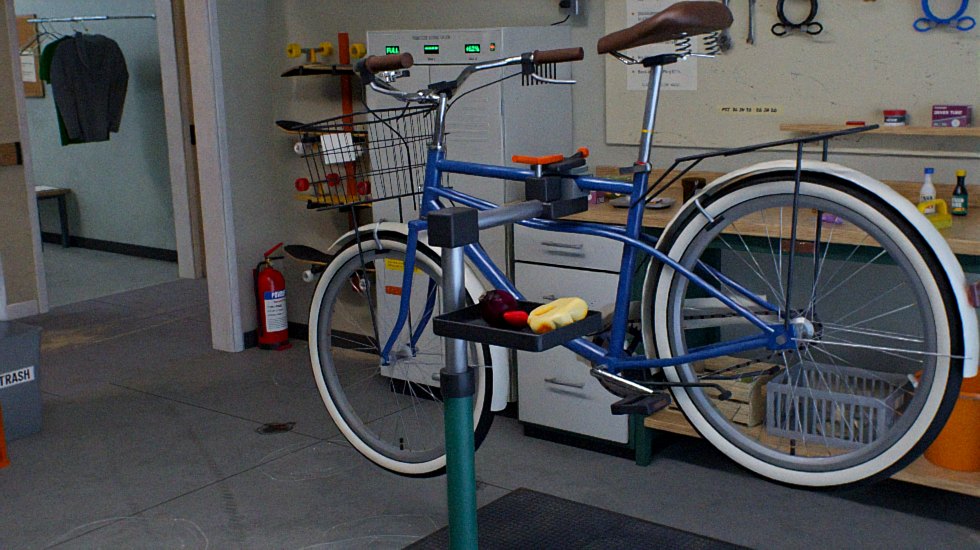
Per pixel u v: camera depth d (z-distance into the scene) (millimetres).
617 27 4558
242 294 5861
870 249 3515
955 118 3770
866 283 4141
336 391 3294
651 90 2527
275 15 5758
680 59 4413
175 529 3766
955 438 3534
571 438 4376
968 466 3545
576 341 2755
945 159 3900
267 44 5827
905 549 3460
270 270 5829
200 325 6424
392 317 4965
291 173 5888
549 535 3614
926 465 3609
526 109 4537
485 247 4584
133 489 4113
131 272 7956
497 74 4399
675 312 2579
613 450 4265
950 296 2209
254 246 5890
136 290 7378
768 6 4164
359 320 5771
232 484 4126
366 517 3805
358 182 5608
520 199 4565
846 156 4105
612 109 4636
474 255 2897
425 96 2902
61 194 8903
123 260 8400
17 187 6658
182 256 7701
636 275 4036
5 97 6551
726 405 4004
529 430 4496
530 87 4542
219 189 5689
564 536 3604
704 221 2489
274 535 3693
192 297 7126
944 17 3806
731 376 2576
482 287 2933
